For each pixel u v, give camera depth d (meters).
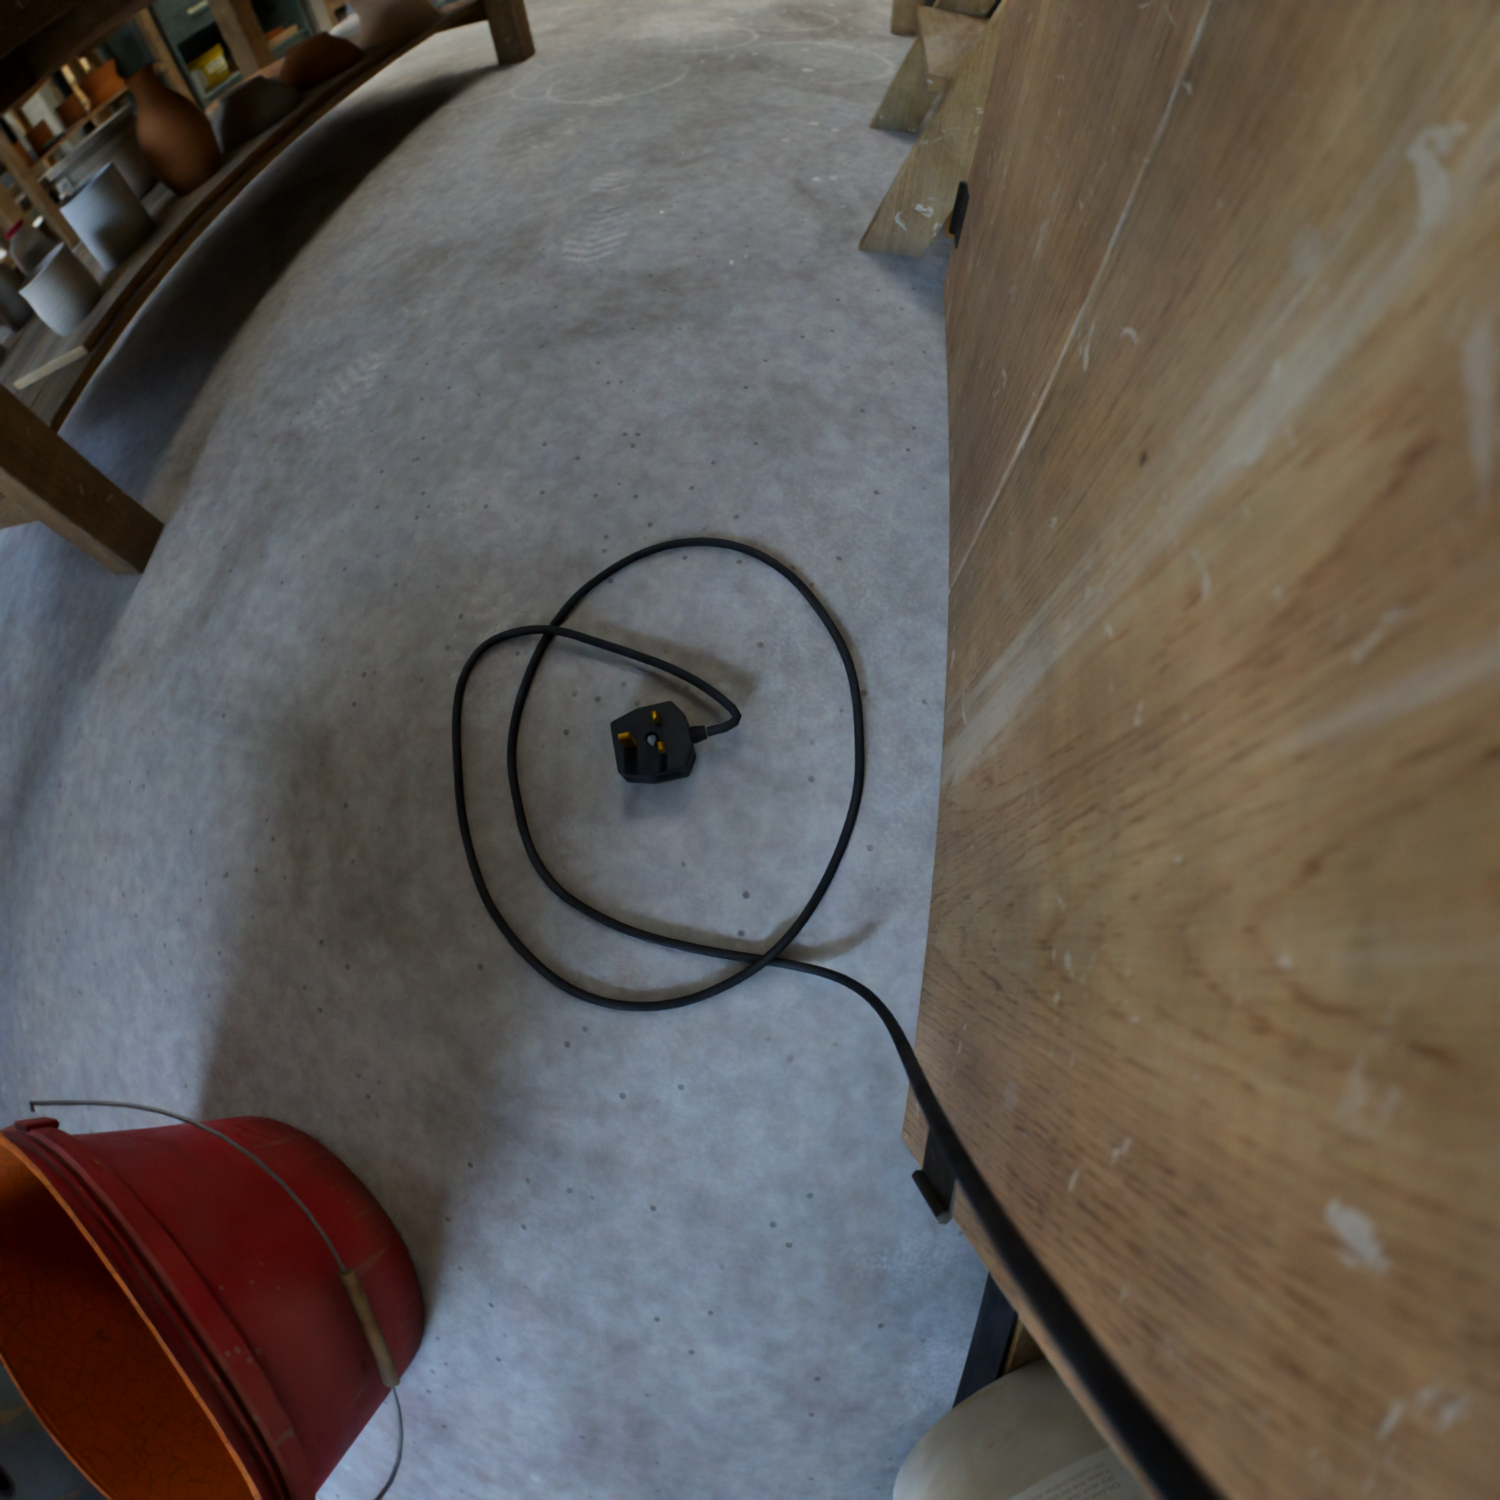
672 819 0.478
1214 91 0.095
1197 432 0.142
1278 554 0.112
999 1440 0.206
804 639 0.514
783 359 0.594
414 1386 0.343
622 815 0.478
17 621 0.540
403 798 0.480
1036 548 0.279
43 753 0.488
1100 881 0.187
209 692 0.505
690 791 0.483
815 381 0.586
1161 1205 0.113
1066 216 0.224
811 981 0.448
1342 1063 0.076
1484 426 0.052
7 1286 0.136
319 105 0.564
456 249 0.670
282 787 0.481
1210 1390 0.069
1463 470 0.058
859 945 0.455
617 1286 0.385
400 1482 0.301
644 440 0.566
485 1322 0.369
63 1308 0.175
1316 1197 0.070
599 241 0.659
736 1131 0.420
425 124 0.828
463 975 0.446
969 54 0.384
